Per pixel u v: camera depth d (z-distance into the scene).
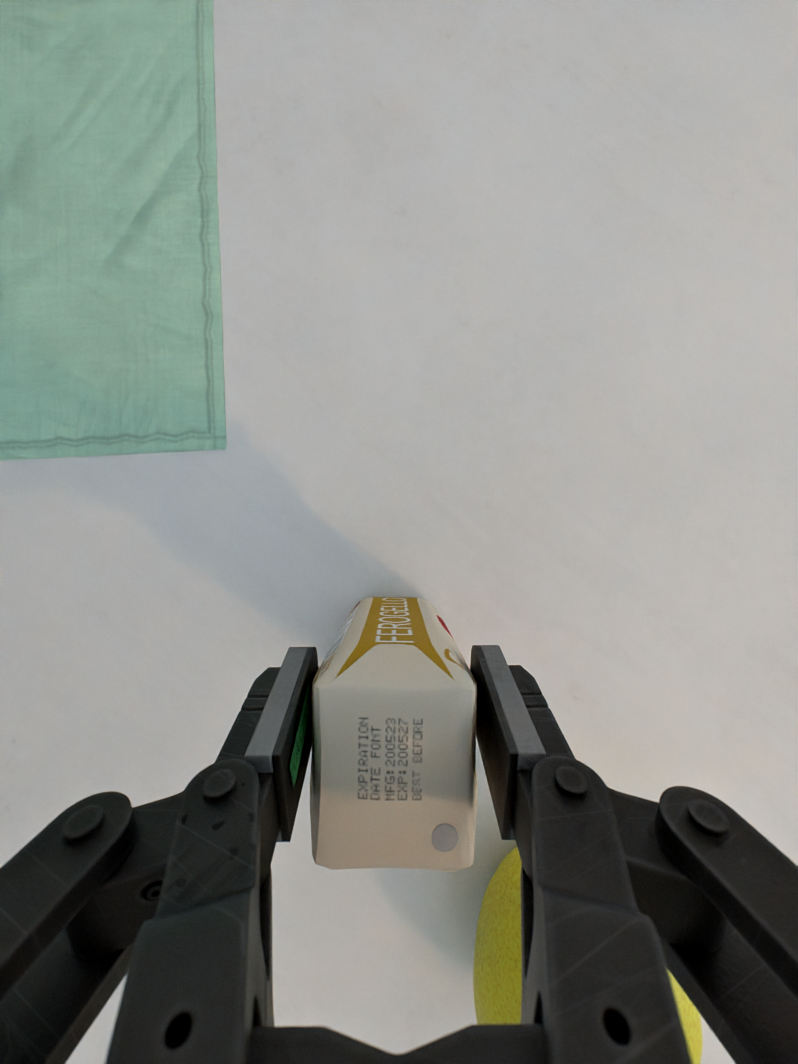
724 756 0.188
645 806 0.069
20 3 0.199
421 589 0.191
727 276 0.195
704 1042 0.184
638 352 0.194
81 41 0.199
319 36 0.199
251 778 0.069
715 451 0.192
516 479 0.192
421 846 0.085
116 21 0.199
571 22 0.199
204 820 0.062
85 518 0.193
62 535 0.192
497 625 0.190
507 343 0.194
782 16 0.198
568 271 0.195
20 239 0.196
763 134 0.197
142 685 0.190
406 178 0.197
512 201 0.196
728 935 0.064
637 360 0.194
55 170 0.197
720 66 0.198
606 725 0.189
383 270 0.195
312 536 0.192
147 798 0.189
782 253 0.195
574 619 0.190
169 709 0.190
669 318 0.194
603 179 0.196
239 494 0.193
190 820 0.062
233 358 0.195
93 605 0.191
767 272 0.195
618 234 0.195
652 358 0.194
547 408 0.193
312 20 0.199
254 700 0.094
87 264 0.195
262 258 0.196
